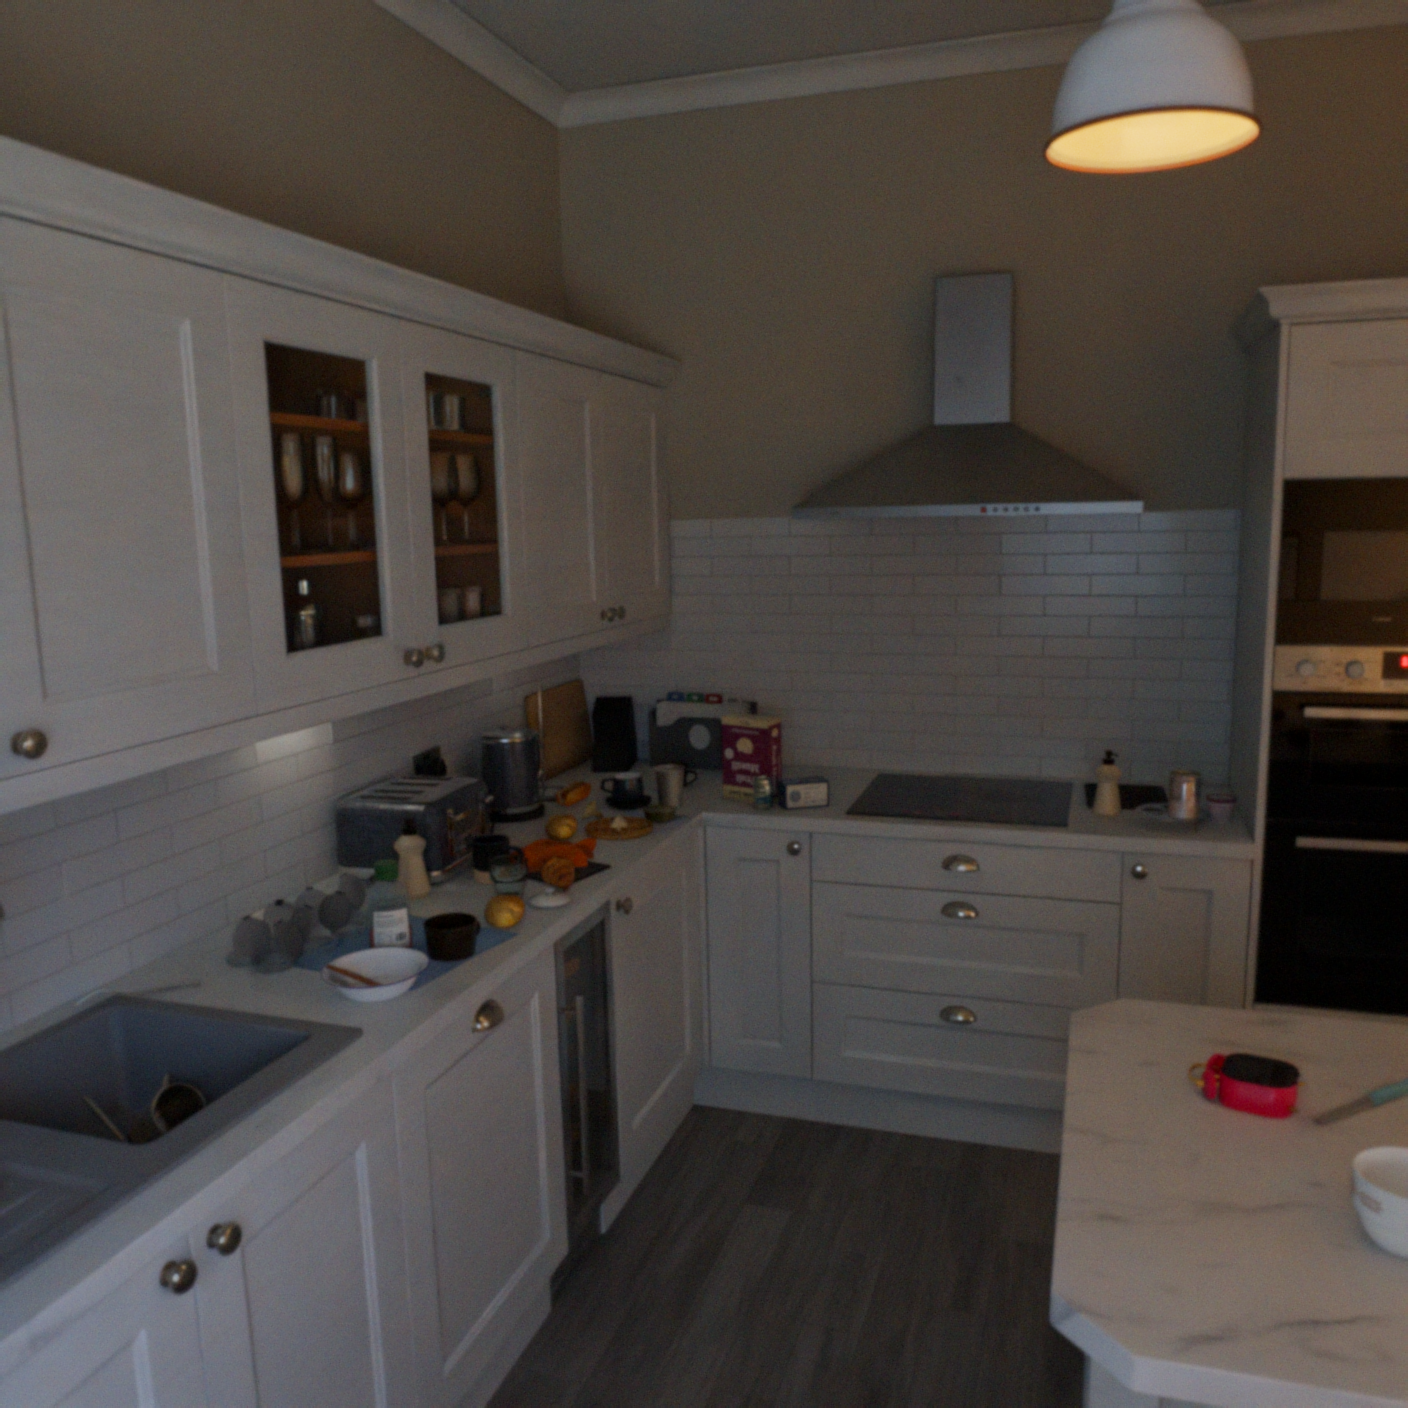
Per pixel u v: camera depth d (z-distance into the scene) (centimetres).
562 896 252.8
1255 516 304.8
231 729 194.2
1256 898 289.2
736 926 333.5
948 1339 248.9
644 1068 300.1
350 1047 185.7
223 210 180.0
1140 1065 174.0
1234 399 330.2
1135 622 347.0
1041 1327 251.7
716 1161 320.5
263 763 252.5
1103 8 311.3
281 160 252.2
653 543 376.0
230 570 192.3
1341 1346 114.3
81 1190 145.6
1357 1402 108.0
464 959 221.9
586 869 276.5
